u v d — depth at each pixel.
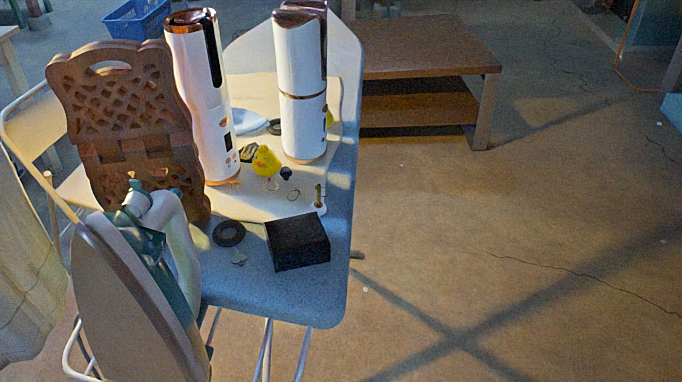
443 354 1.233
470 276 1.426
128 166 0.604
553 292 1.337
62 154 2.433
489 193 1.717
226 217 0.655
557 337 1.225
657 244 1.420
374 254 1.559
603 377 1.124
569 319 1.262
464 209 1.669
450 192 1.754
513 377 1.157
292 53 0.625
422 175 1.862
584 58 2.461
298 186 0.689
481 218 1.620
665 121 1.915
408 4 3.573
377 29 2.190
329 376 1.230
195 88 0.624
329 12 1.319
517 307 1.315
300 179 0.702
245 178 0.725
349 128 0.801
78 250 0.337
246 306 0.532
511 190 1.713
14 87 2.009
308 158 0.725
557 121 2.027
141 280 0.362
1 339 0.381
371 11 3.561
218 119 0.655
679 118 1.845
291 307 0.514
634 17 2.386
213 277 0.567
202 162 0.697
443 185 1.793
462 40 1.949
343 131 0.796
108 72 0.534
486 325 1.284
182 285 0.526
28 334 0.393
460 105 1.988
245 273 0.565
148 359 0.400
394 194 1.794
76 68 0.525
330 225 0.612
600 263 1.394
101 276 0.347
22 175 2.308
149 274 0.375
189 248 0.499
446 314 1.331
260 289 0.541
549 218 1.572
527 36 2.790
